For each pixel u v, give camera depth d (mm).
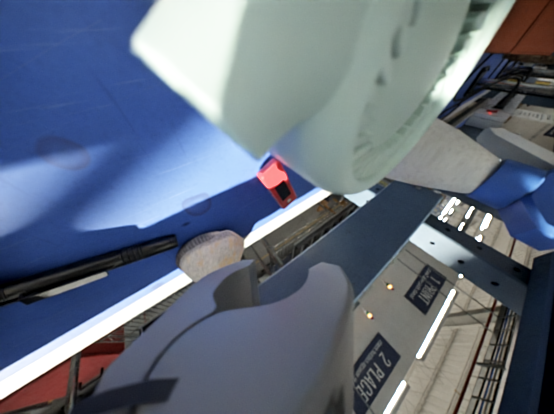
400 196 306
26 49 60
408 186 325
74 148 85
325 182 59
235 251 192
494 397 1736
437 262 3560
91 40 68
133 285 173
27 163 78
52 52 64
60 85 70
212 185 158
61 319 143
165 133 108
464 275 276
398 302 3060
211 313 63
